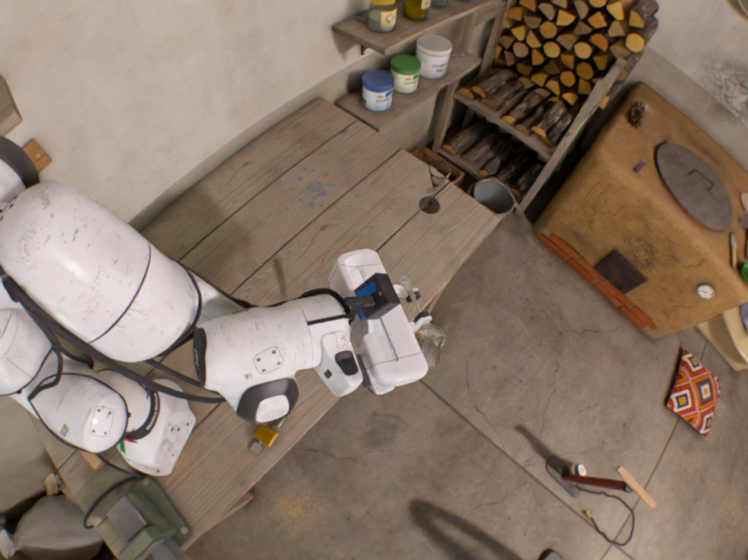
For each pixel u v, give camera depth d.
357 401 1.573
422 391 1.595
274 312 0.415
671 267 1.310
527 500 1.405
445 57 1.180
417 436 1.519
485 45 1.730
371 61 1.175
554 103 1.550
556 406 1.568
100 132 0.630
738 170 1.333
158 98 0.691
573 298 1.779
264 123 1.022
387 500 1.413
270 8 0.728
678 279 1.314
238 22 0.698
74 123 0.565
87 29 0.455
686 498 1.352
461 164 1.992
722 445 1.447
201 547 1.295
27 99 0.450
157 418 0.628
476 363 1.646
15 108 0.342
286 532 1.347
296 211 0.934
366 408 1.562
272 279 0.861
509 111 1.562
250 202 0.944
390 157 1.016
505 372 1.631
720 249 1.125
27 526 0.937
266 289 0.851
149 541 0.515
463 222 0.934
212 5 0.616
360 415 1.550
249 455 0.710
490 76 1.609
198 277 0.412
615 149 1.285
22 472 1.007
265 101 0.959
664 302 1.463
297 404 0.755
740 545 1.200
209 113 0.838
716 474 1.386
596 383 1.608
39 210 0.186
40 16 0.371
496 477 1.449
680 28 1.164
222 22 0.668
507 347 1.676
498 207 1.910
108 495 0.650
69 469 0.662
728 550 1.200
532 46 1.502
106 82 0.564
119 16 0.485
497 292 1.782
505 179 1.926
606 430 1.518
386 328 0.476
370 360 0.452
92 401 0.388
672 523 1.307
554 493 1.413
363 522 1.374
